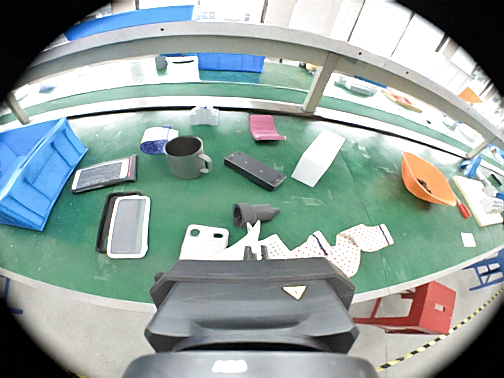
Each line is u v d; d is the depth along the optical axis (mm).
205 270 98
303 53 423
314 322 57
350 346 53
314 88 545
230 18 350
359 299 301
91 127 488
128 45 341
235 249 260
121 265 285
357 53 284
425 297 568
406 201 471
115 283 264
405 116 932
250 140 516
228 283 89
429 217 450
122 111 553
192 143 397
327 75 492
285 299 74
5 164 318
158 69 850
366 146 597
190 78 771
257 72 917
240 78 820
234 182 423
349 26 316
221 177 426
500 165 1154
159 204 367
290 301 72
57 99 620
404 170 475
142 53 379
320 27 1926
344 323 54
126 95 631
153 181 397
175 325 56
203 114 494
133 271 283
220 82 751
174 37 351
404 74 310
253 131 524
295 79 924
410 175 435
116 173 375
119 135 474
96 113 536
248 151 488
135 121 520
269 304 71
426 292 583
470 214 484
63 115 509
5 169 321
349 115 703
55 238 280
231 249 270
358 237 374
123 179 367
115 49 341
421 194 430
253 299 75
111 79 758
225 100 625
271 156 488
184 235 338
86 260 274
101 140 456
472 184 611
